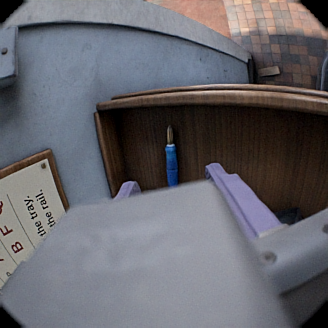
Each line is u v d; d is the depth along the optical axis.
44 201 0.213
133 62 0.301
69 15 0.180
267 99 0.117
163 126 0.234
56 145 0.228
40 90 0.193
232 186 0.098
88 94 0.251
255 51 0.838
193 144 0.216
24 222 0.190
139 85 0.322
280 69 0.792
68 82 0.222
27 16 0.134
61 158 0.237
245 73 0.800
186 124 0.212
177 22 0.356
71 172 0.252
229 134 0.183
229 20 0.836
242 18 0.781
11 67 0.128
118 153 0.296
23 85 0.173
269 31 0.725
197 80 0.467
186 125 0.212
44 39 0.173
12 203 0.176
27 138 0.193
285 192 0.162
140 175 0.296
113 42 0.259
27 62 0.167
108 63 0.264
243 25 0.802
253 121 0.162
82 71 0.234
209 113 0.189
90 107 0.258
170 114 0.220
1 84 0.132
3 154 0.169
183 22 0.372
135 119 0.260
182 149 0.228
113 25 0.249
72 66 0.219
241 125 0.172
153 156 0.263
